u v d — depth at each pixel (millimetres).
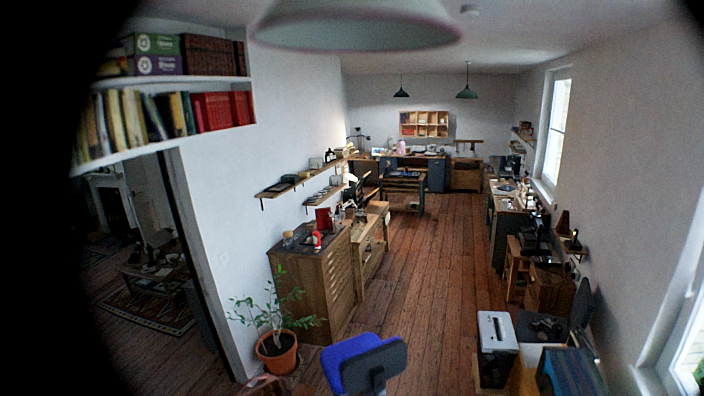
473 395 2305
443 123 6981
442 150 7089
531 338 2275
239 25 1760
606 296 2043
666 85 1446
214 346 2532
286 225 2799
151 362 2428
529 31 2084
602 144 2269
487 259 4304
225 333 2120
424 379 2459
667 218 1435
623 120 1939
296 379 2428
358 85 7161
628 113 1871
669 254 1396
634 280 1705
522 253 3179
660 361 1502
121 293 3336
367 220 3642
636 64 1750
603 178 2233
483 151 7201
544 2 1380
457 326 3055
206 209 1846
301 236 2746
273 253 2487
